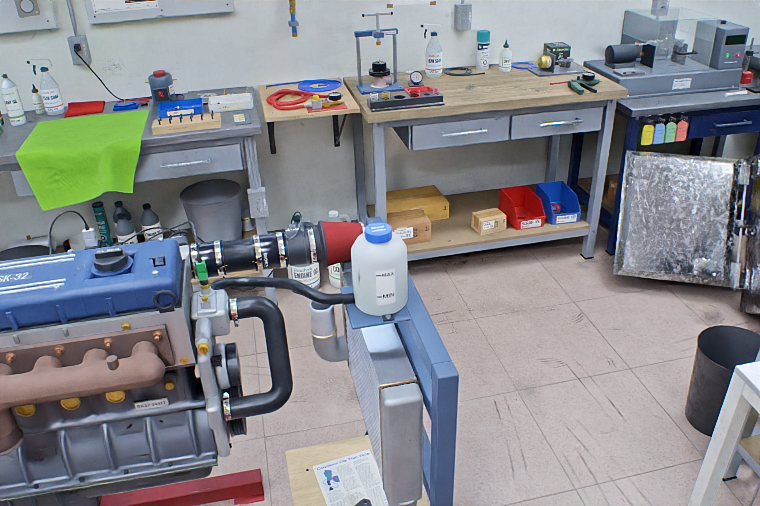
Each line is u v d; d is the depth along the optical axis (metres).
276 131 3.244
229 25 2.945
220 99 2.863
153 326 1.215
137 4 2.779
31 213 3.174
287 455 1.921
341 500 1.774
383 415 1.253
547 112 2.872
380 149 2.786
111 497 2.047
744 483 2.078
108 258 1.227
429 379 1.292
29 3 2.681
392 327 1.421
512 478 2.147
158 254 1.229
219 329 1.315
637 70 3.104
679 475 2.122
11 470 1.322
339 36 3.078
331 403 2.490
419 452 1.306
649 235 2.972
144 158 2.584
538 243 3.493
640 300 3.001
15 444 1.165
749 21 3.502
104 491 1.402
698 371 2.211
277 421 2.415
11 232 3.198
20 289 1.170
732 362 2.328
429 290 3.138
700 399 2.229
